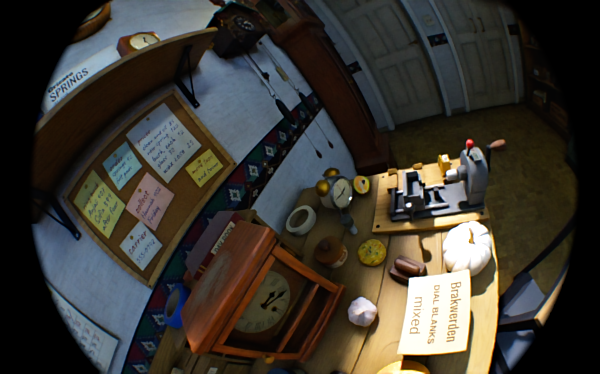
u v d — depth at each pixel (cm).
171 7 25.9
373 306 24.2
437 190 29.6
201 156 42.2
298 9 57.1
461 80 106.4
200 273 25.6
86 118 10.6
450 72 109.2
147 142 29.6
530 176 41.4
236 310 15.7
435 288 15.8
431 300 15.0
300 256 46.4
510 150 65.0
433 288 16.1
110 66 9.6
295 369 20.4
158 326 21.5
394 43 125.9
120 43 11.0
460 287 13.1
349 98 93.1
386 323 22.0
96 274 13.0
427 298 15.6
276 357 18.0
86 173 14.8
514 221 44.0
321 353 23.1
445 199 29.7
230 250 21.0
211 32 27.5
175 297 26.2
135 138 26.7
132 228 24.5
